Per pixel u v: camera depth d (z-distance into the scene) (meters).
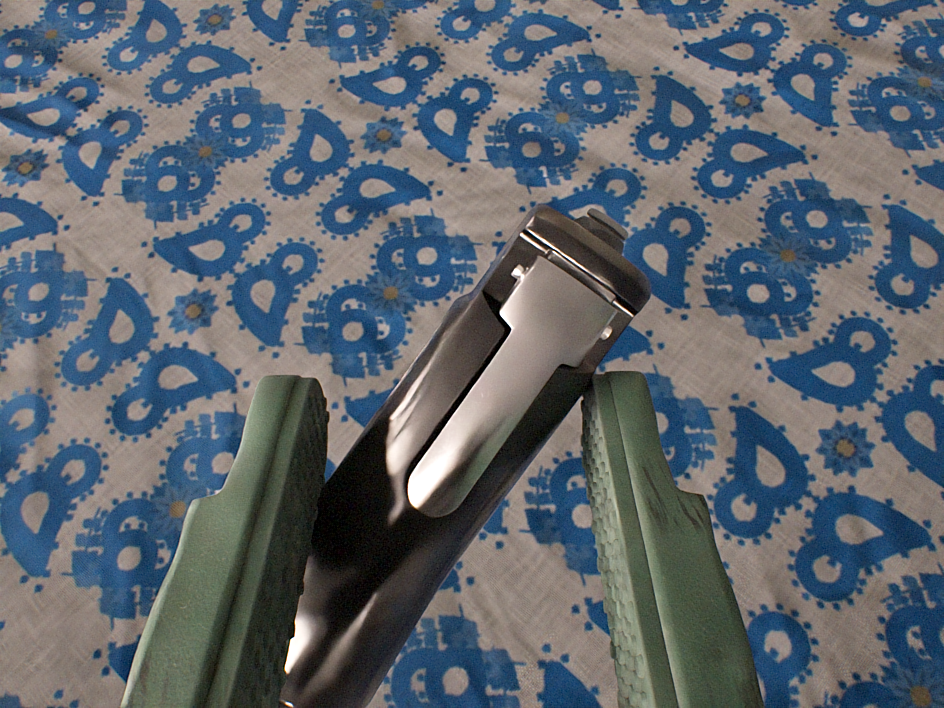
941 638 0.283
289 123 0.397
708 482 0.311
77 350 0.348
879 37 0.403
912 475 0.308
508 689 0.282
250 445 0.136
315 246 0.366
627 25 0.415
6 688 0.291
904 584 0.291
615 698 0.280
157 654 0.105
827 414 0.320
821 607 0.289
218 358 0.343
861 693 0.277
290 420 0.141
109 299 0.359
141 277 0.363
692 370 0.331
